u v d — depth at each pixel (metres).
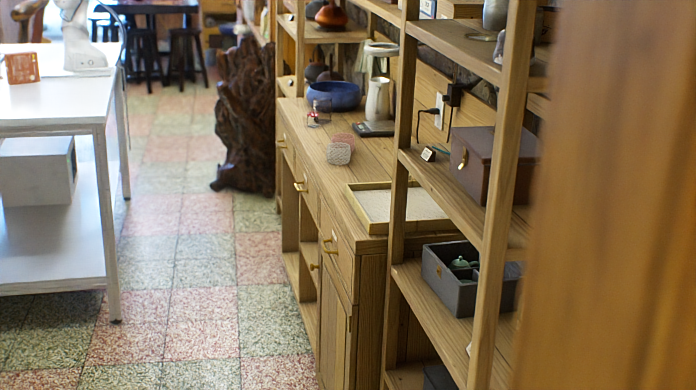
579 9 0.411
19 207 3.759
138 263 3.754
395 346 2.160
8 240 3.410
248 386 2.853
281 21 3.807
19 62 3.252
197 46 6.933
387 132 2.927
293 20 3.768
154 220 4.243
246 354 3.049
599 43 0.393
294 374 2.934
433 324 1.776
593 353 0.416
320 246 2.556
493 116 2.198
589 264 0.415
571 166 0.428
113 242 3.086
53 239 3.435
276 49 4.026
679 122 0.336
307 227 3.135
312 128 3.009
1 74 3.348
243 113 4.425
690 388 0.381
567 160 0.432
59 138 3.949
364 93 3.816
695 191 0.336
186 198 4.559
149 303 3.397
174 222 4.227
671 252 0.351
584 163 0.414
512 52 1.255
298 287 3.255
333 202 2.312
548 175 0.455
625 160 0.376
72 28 3.431
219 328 3.223
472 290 1.781
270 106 4.540
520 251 1.409
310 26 3.640
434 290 1.917
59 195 3.798
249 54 4.657
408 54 1.844
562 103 0.434
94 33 7.412
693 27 0.322
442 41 1.577
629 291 0.379
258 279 3.640
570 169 0.429
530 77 1.282
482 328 1.454
